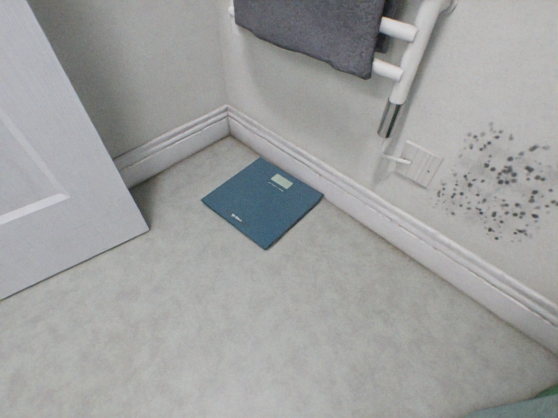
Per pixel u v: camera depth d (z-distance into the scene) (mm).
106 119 838
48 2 619
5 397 624
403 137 668
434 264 785
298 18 579
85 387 635
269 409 609
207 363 664
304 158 947
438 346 685
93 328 713
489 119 527
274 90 890
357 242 865
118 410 609
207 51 936
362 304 748
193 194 987
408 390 630
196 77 962
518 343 689
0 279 711
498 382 639
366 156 774
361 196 850
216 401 618
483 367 657
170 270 809
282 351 679
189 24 849
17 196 611
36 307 746
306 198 940
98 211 741
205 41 913
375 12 464
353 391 629
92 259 832
